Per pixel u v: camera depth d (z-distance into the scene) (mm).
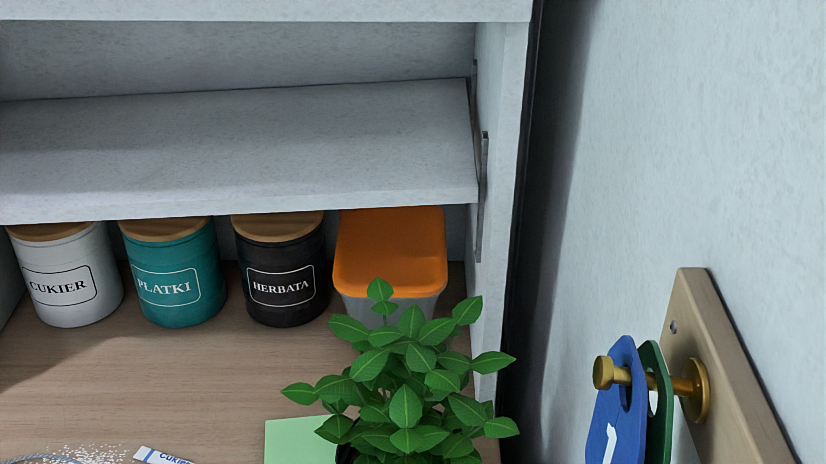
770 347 318
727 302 361
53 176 808
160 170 805
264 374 929
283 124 868
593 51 628
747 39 340
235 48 920
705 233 388
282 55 925
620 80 547
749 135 338
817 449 281
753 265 334
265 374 929
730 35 358
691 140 408
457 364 641
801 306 293
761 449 296
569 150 723
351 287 877
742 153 345
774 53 315
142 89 950
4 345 967
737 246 350
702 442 348
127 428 866
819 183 280
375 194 754
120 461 831
